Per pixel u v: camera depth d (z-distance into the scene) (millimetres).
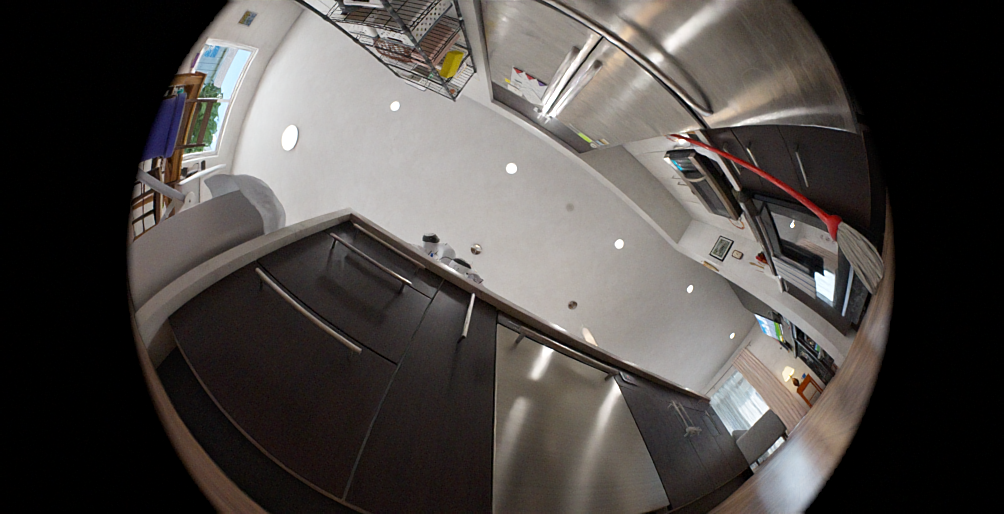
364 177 2431
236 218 328
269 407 183
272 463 140
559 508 297
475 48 991
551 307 3066
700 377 3893
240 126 1779
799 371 1818
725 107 383
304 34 1456
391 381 417
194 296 151
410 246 864
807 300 709
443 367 515
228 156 1836
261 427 147
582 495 342
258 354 229
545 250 2807
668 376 3732
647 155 1897
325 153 2274
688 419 826
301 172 2316
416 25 508
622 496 359
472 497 266
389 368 421
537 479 353
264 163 2168
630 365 1080
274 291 347
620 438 578
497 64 1043
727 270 1684
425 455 302
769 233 744
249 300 278
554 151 2430
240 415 128
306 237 551
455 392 469
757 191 672
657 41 351
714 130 633
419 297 691
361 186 2465
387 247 744
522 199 2603
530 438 452
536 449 429
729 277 1785
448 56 882
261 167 2180
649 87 570
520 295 2994
